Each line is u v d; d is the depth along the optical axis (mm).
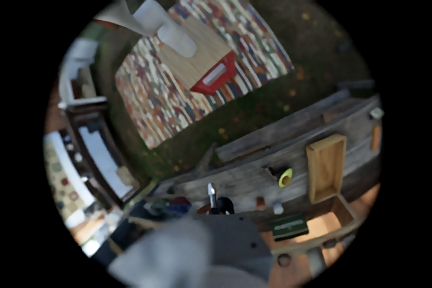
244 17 686
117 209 1132
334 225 337
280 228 419
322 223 411
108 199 1093
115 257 554
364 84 345
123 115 1455
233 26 748
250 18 677
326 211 386
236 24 733
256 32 725
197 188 514
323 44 570
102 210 970
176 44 329
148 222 709
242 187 445
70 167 952
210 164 1284
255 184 424
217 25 773
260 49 783
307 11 474
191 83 512
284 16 582
